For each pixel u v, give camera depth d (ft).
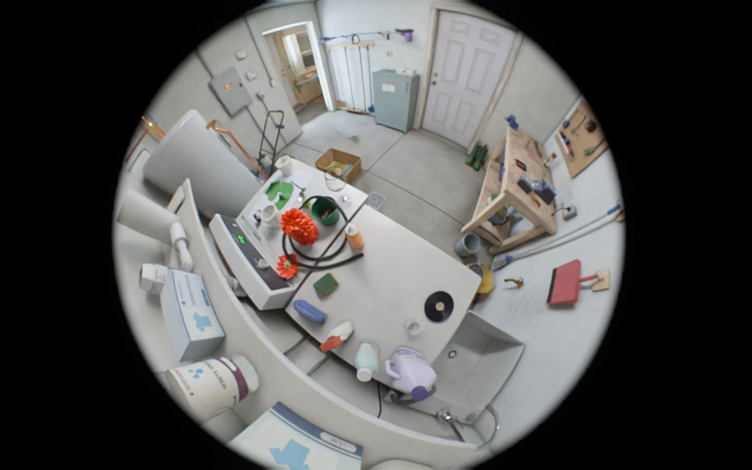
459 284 1.985
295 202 2.640
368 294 2.045
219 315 0.639
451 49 2.813
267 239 2.429
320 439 0.316
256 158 6.225
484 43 1.836
